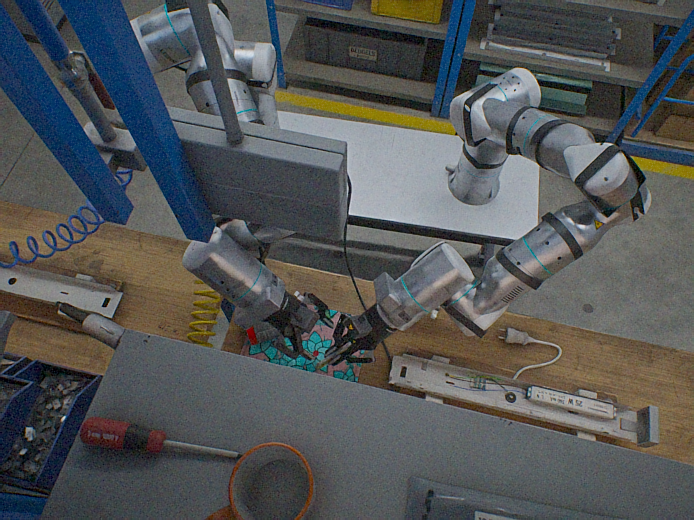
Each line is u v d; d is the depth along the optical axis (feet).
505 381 4.266
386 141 5.893
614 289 7.994
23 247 4.934
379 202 5.551
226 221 3.563
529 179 5.682
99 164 2.775
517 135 4.019
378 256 8.214
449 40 7.968
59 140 2.484
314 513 2.019
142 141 2.329
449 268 3.662
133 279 4.800
